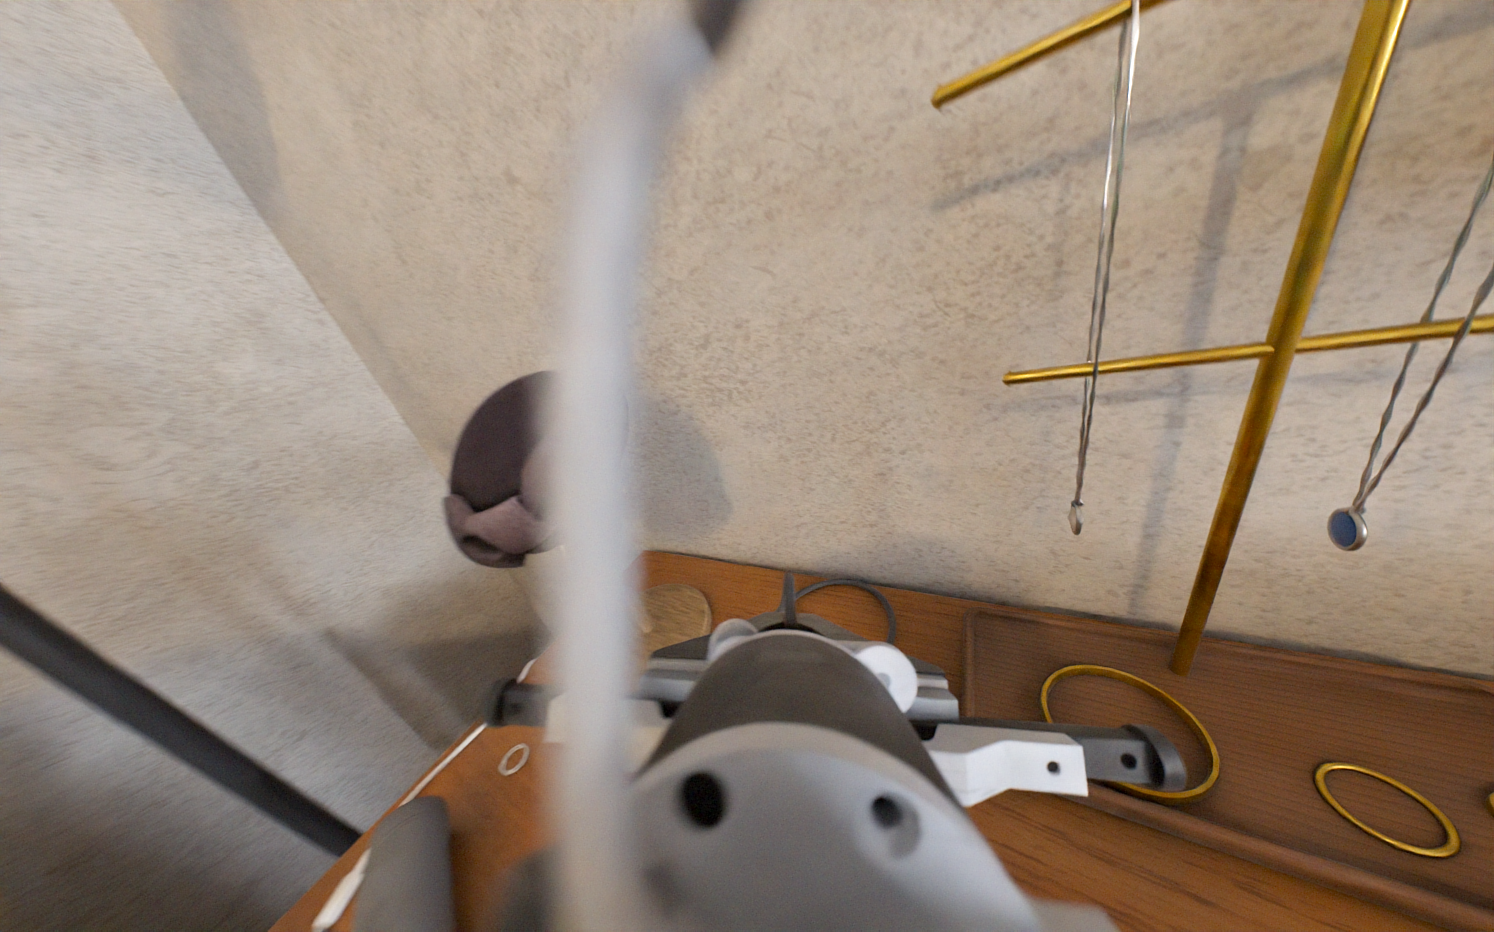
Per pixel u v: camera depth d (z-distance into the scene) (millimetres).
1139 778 91
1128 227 185
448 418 645
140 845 512
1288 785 176
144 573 516
